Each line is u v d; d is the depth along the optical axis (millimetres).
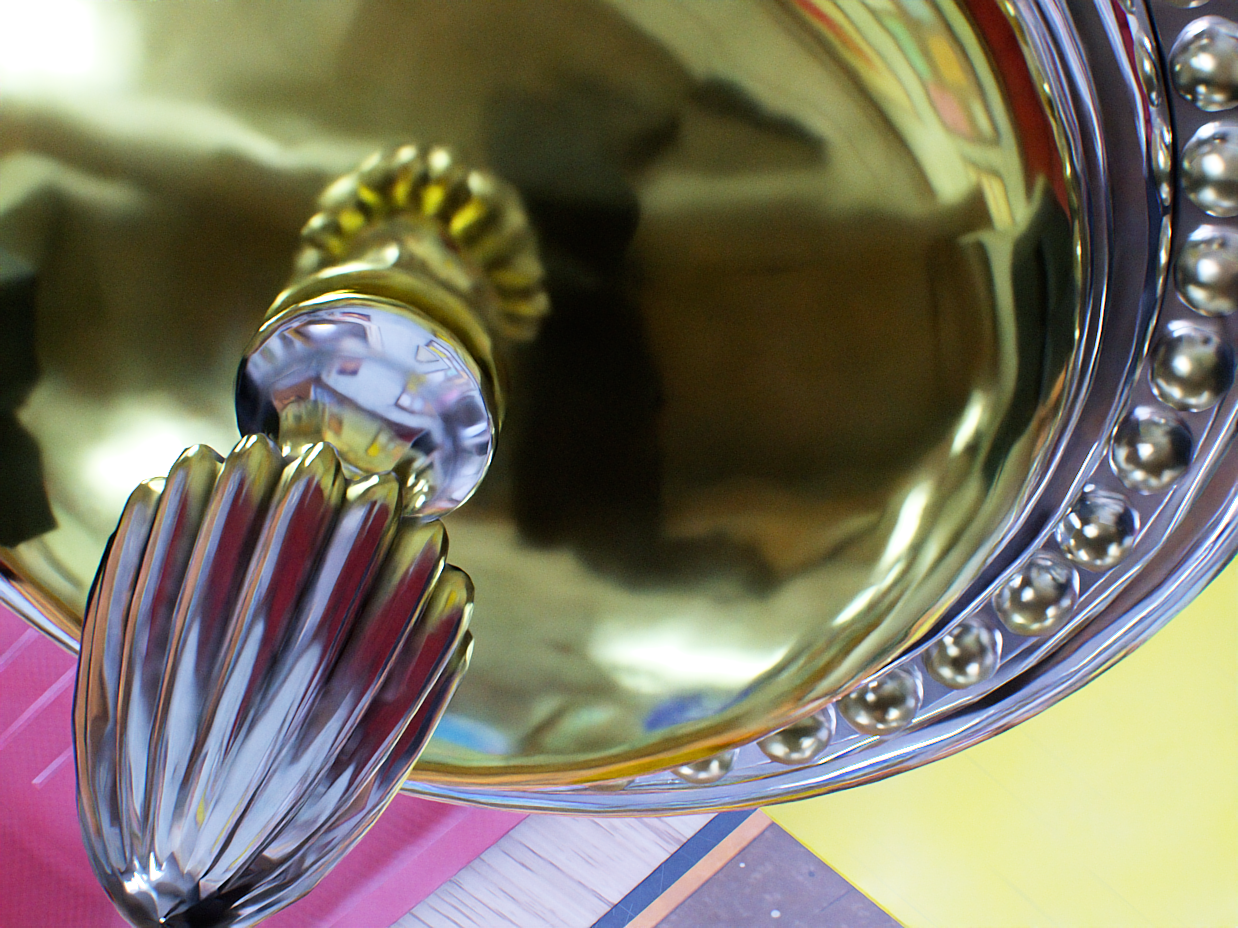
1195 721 638
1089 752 644
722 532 107
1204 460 120
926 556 109
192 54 99
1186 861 656
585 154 98
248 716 84
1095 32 105
